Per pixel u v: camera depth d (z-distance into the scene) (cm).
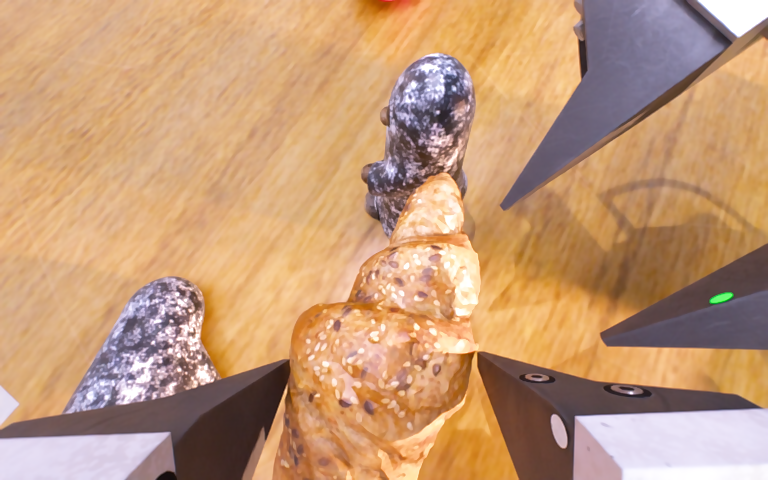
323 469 9.0
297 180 23.6
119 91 25.9
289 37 27.4
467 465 18.5
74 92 25.9
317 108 25.4
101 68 26.5
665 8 7.1
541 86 25.9
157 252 22.1
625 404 6.0
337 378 8.9
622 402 6.0
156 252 22.1
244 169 23.9
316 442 9.0
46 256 22.0
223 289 21.4
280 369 10.5
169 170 23.9
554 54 26.8
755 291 7.2
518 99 25.6
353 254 22.0
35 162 24.1
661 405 5.9
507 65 26.5
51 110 25.4
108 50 27.1
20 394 19.6
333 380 8.9
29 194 23.4
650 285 21.4
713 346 7.9
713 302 7.8
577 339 20.4
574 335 20.5
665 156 24.1
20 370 20.0
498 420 9.3
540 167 9.5
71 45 27.2
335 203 23.1
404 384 8.9
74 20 28.0
